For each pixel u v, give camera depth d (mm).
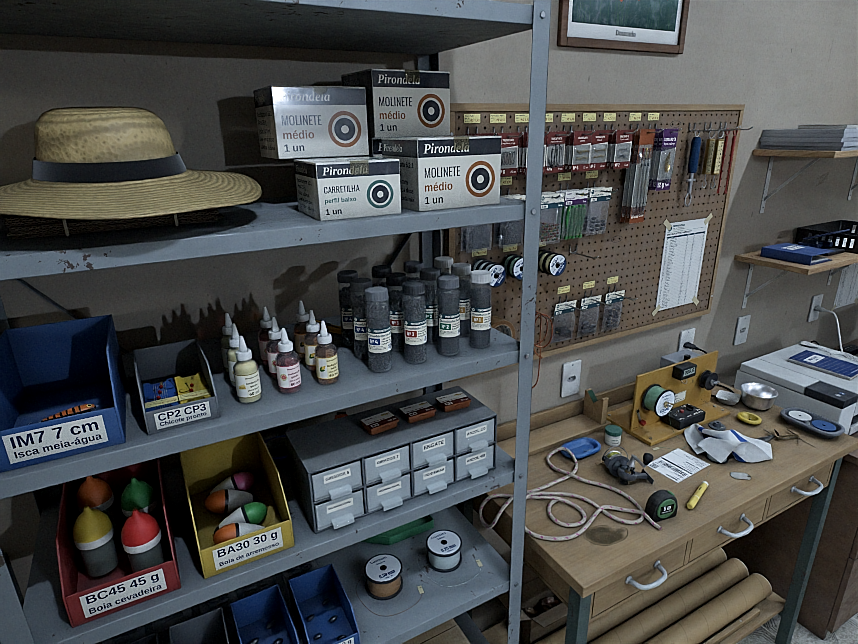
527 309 1026
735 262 2007
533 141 921
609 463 1468
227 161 1074
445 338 1016
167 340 1117
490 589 1227
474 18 811
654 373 1646
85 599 799
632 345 1856
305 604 1194
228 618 1167
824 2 1821
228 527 929
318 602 1198
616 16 1417
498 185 953
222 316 1157
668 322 1874
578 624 1204
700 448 1574
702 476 1475
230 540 888
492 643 1776
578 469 1516
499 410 1638
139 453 758
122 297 1054
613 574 1167
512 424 1644
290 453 1050
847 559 1827
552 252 1453
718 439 1534
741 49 1693
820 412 1813
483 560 1310
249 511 973
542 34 870
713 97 1694
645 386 1643
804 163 2037
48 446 715
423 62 1195
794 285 2258
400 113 996
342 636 1107
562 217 1458
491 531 1781
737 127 1604
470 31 911
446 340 1021
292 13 745
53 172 700
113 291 1043
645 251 1716
